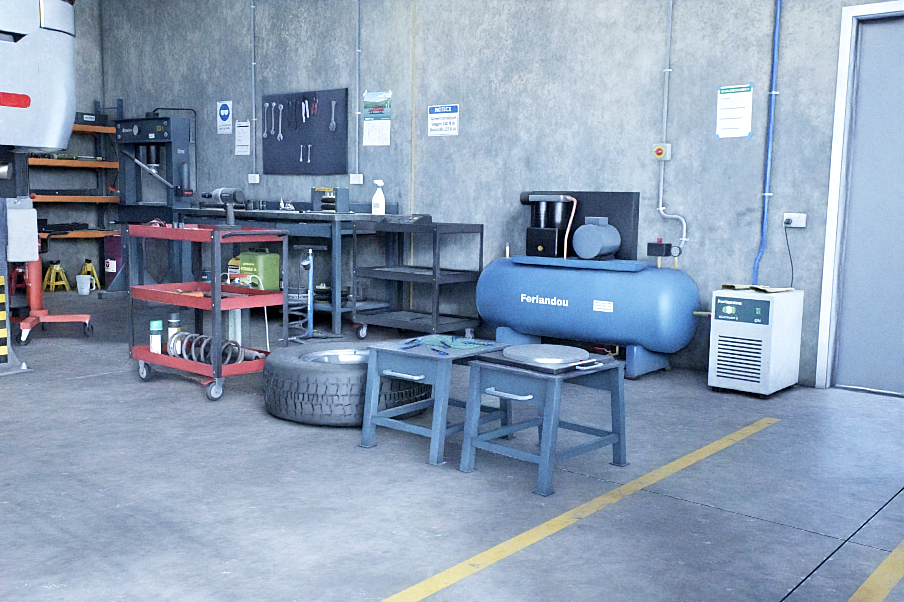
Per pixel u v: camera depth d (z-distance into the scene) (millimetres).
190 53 8663
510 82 6281
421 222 6303
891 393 4985
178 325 5002
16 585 2371
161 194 9181
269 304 4630
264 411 4290
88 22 9537
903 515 3032
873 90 4911
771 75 5119
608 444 3446
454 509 2992
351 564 2533
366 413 3716
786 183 5112
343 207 6935
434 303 5968
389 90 7026
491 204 6474
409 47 6858
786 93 5073
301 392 3990
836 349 5114
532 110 6181
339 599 2314
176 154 8145
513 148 6310
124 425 3991
